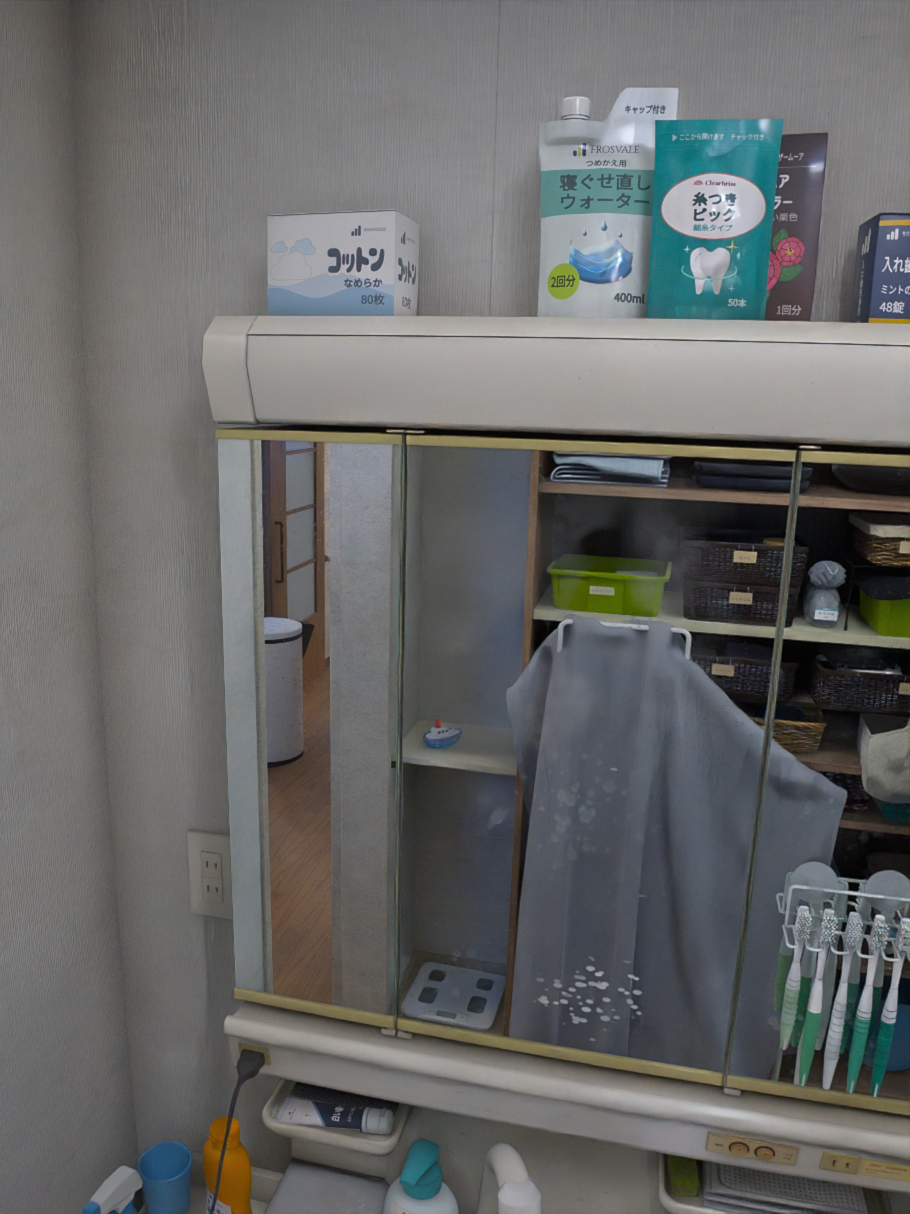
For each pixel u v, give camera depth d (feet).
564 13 2.853
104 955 3.950
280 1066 3.292
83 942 3.788
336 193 3.143
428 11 2.945
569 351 2.500
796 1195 3.225
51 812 3.521
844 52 2.695
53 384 3.339
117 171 3.309
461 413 2.646
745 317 2.496
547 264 2.703
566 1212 3.630
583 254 2.622
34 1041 3.496
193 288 3.337
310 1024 3.299
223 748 3.723
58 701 3.518
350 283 2.830
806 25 2.703
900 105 2.690
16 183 3.046
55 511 3.413
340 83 3.060
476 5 2.908
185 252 3.314
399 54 2.996
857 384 2.346
